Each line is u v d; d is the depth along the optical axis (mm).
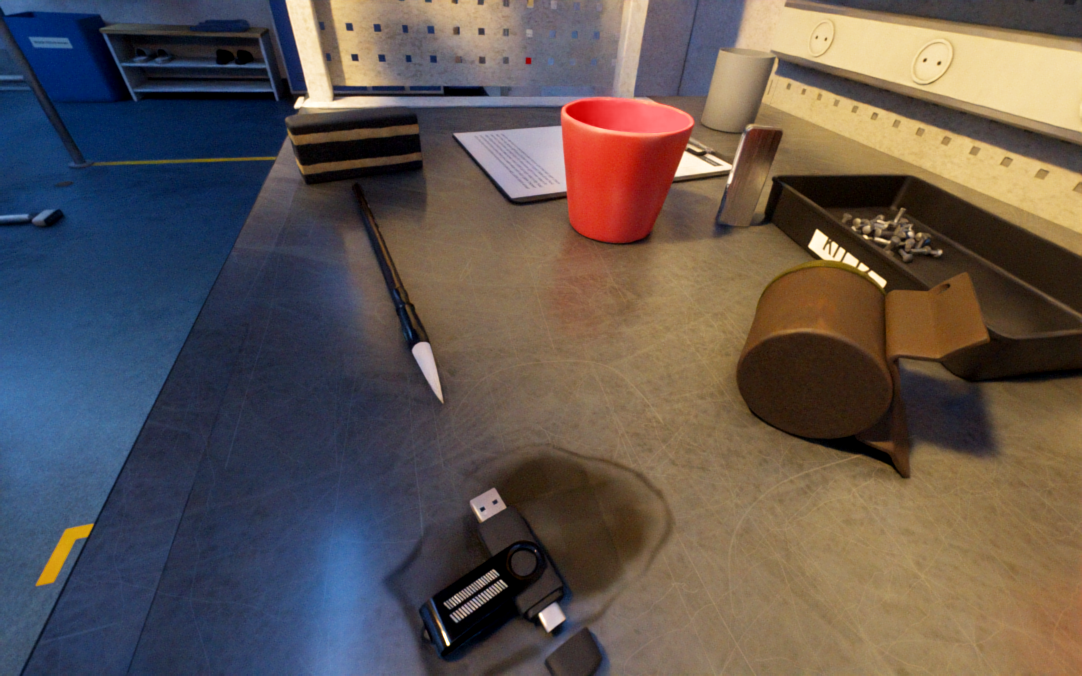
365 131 447
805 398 222
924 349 192
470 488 204
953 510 211
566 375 264
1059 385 283
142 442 209
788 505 208
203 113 3315
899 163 618
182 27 3402
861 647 165
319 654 153
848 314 212
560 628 164
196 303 1622
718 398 257
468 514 195
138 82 3493
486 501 191
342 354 266
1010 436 248
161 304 1606
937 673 160
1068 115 438
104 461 1124
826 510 207
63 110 3174
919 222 451
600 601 172
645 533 193
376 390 246
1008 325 324
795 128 728
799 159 605
